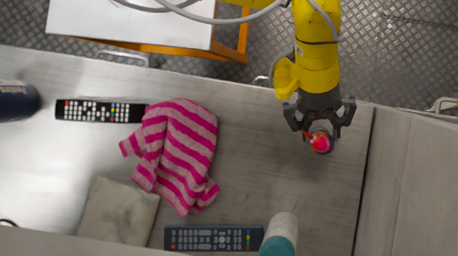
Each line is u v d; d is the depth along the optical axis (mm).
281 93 778
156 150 975
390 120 823
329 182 1019
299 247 1009
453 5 1943
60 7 1223
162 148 991
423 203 510
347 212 1016
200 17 567
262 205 1014
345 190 1019
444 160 459
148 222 990
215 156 1019
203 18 568
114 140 1018
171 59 1909
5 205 1005
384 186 773
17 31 1906
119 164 1015
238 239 983
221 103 1027
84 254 438
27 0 1916
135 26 1223
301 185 1018
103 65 1028
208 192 1001
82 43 1907
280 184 1017
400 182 650
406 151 645
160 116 976
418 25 1935
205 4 1230
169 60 1909
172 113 976
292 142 1024
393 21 1934
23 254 417
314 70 768
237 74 1909
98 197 1003
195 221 1009
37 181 1010
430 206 481
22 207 1005
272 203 1014
